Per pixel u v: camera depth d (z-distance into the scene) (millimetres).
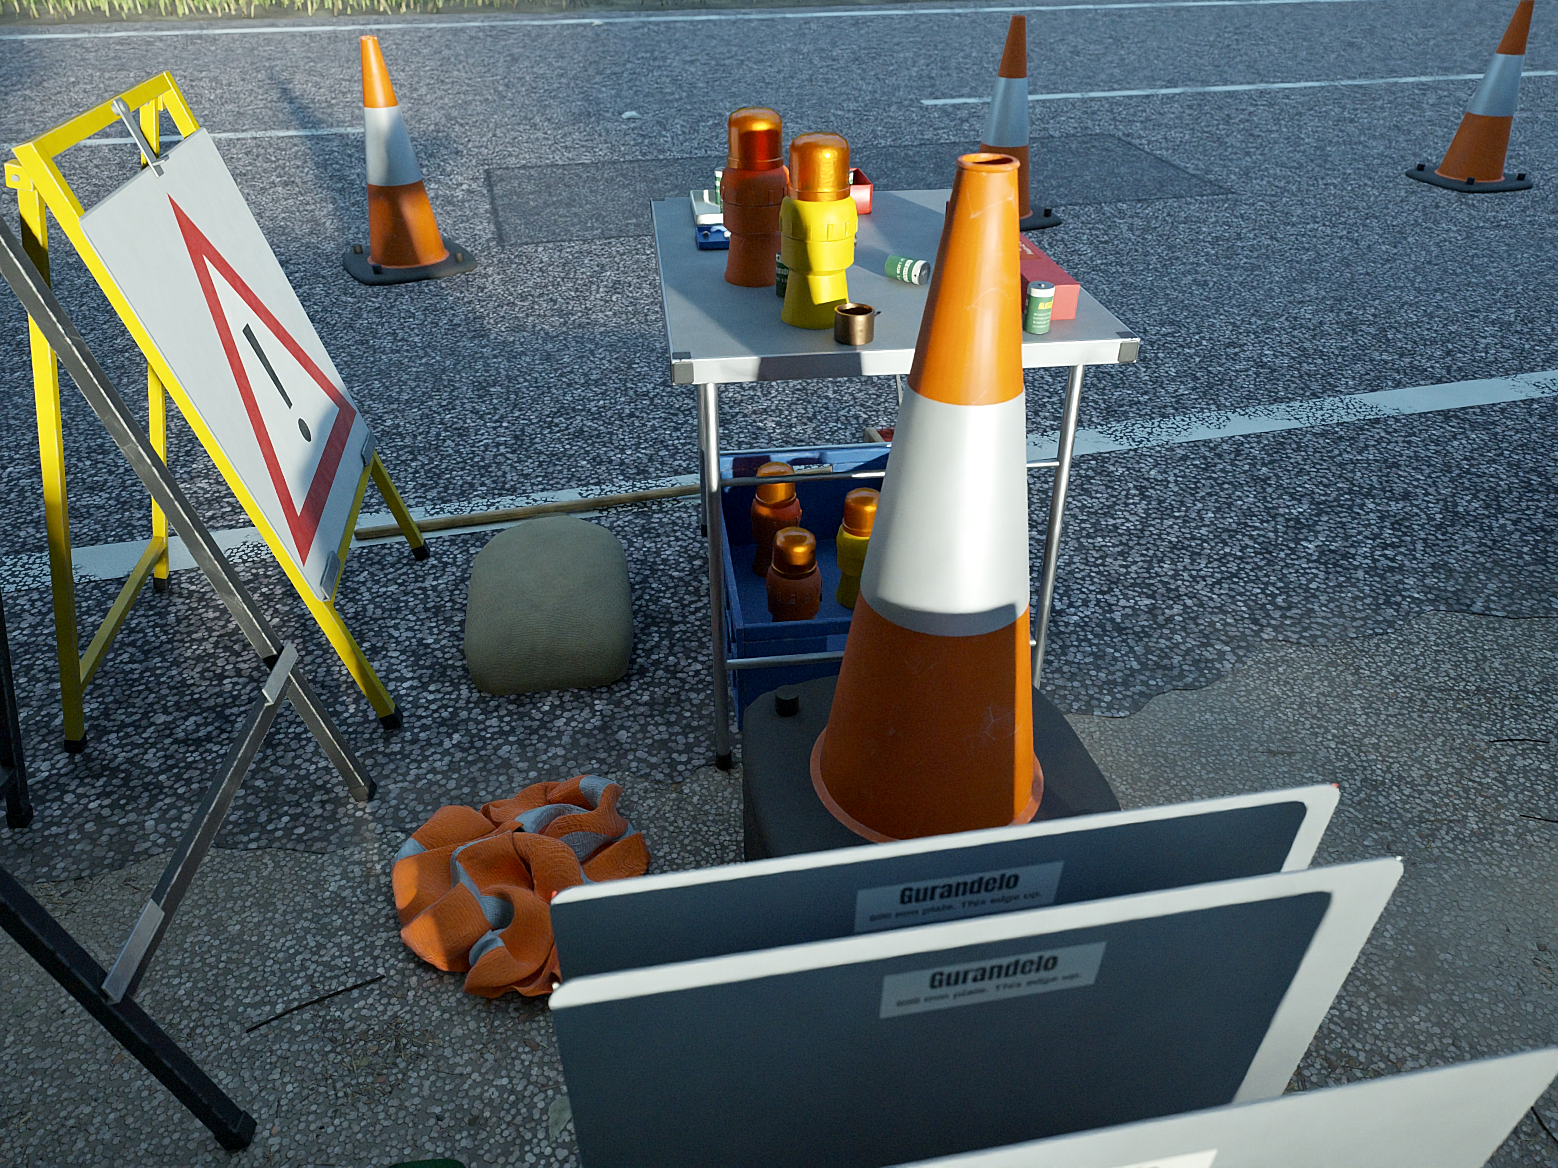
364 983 1392
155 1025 1119
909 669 1152
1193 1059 883
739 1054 757
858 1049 781
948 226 974
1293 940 801
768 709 1443
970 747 1184
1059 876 828
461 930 1395
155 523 2081
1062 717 1441
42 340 1409
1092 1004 803
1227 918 767
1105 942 756
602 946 779
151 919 1134
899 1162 897
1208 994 825
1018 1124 895
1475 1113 670
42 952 1019
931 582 1102
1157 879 855
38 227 1338
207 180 1732
